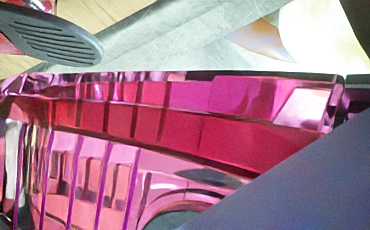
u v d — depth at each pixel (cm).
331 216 6.3
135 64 45.7
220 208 8.1
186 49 45.2
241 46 69.3
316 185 7.0
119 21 43.3
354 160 6.9
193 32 44.3
